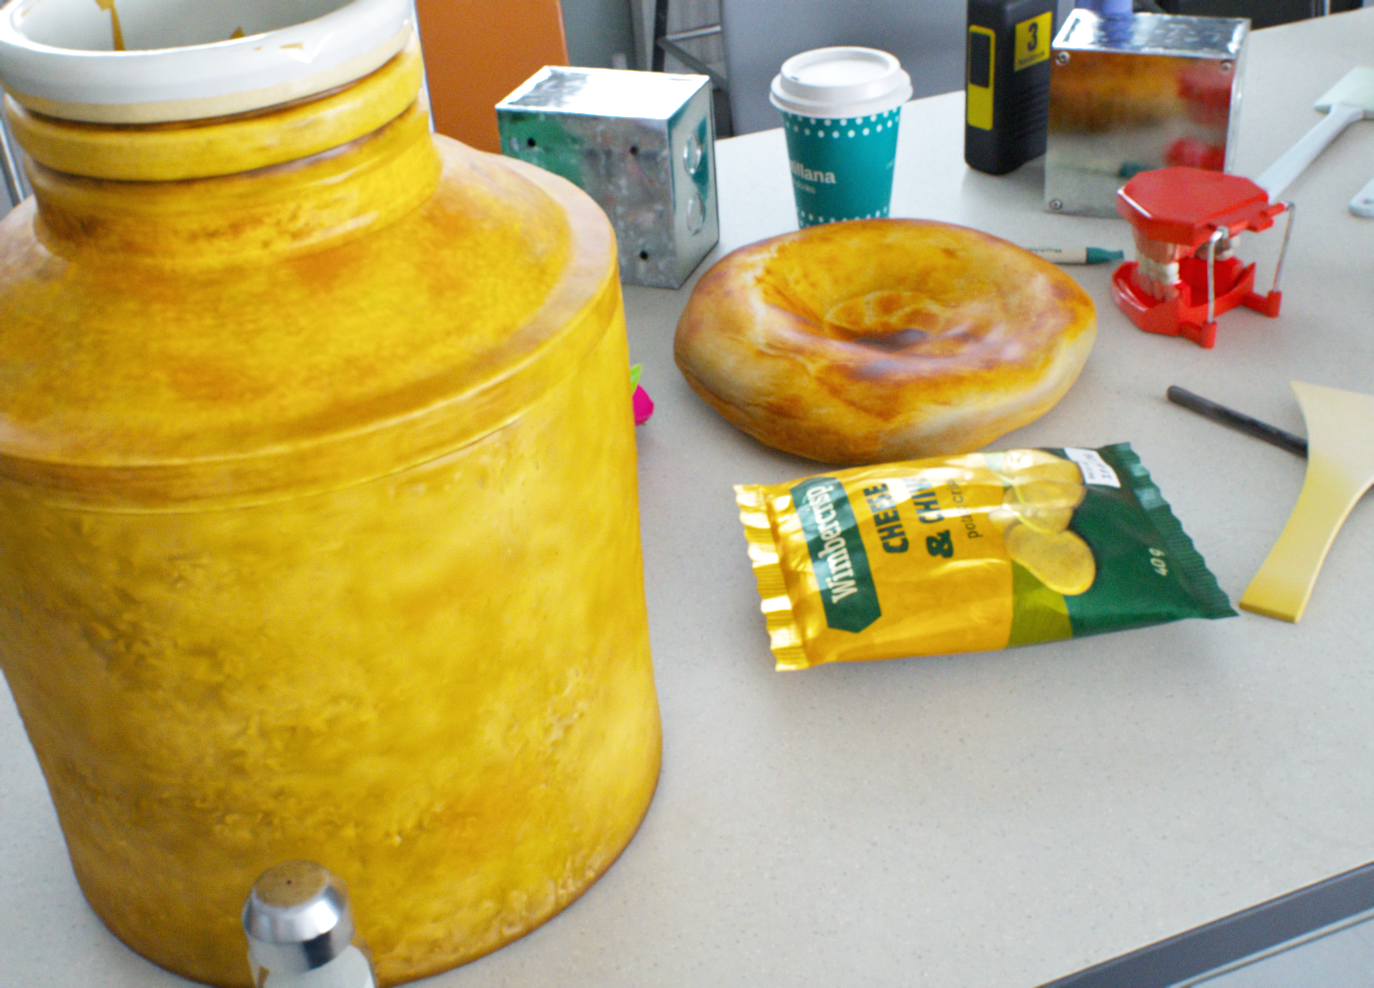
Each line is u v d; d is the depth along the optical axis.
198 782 0.514
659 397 0.892
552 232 0.537
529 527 0.508
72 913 0.605
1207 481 0.792
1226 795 0.618
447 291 0.491
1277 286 0.915
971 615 0.663
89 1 0.524
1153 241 0.908
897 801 0.626
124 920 0.576
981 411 0.807
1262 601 0.706
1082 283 0.973
